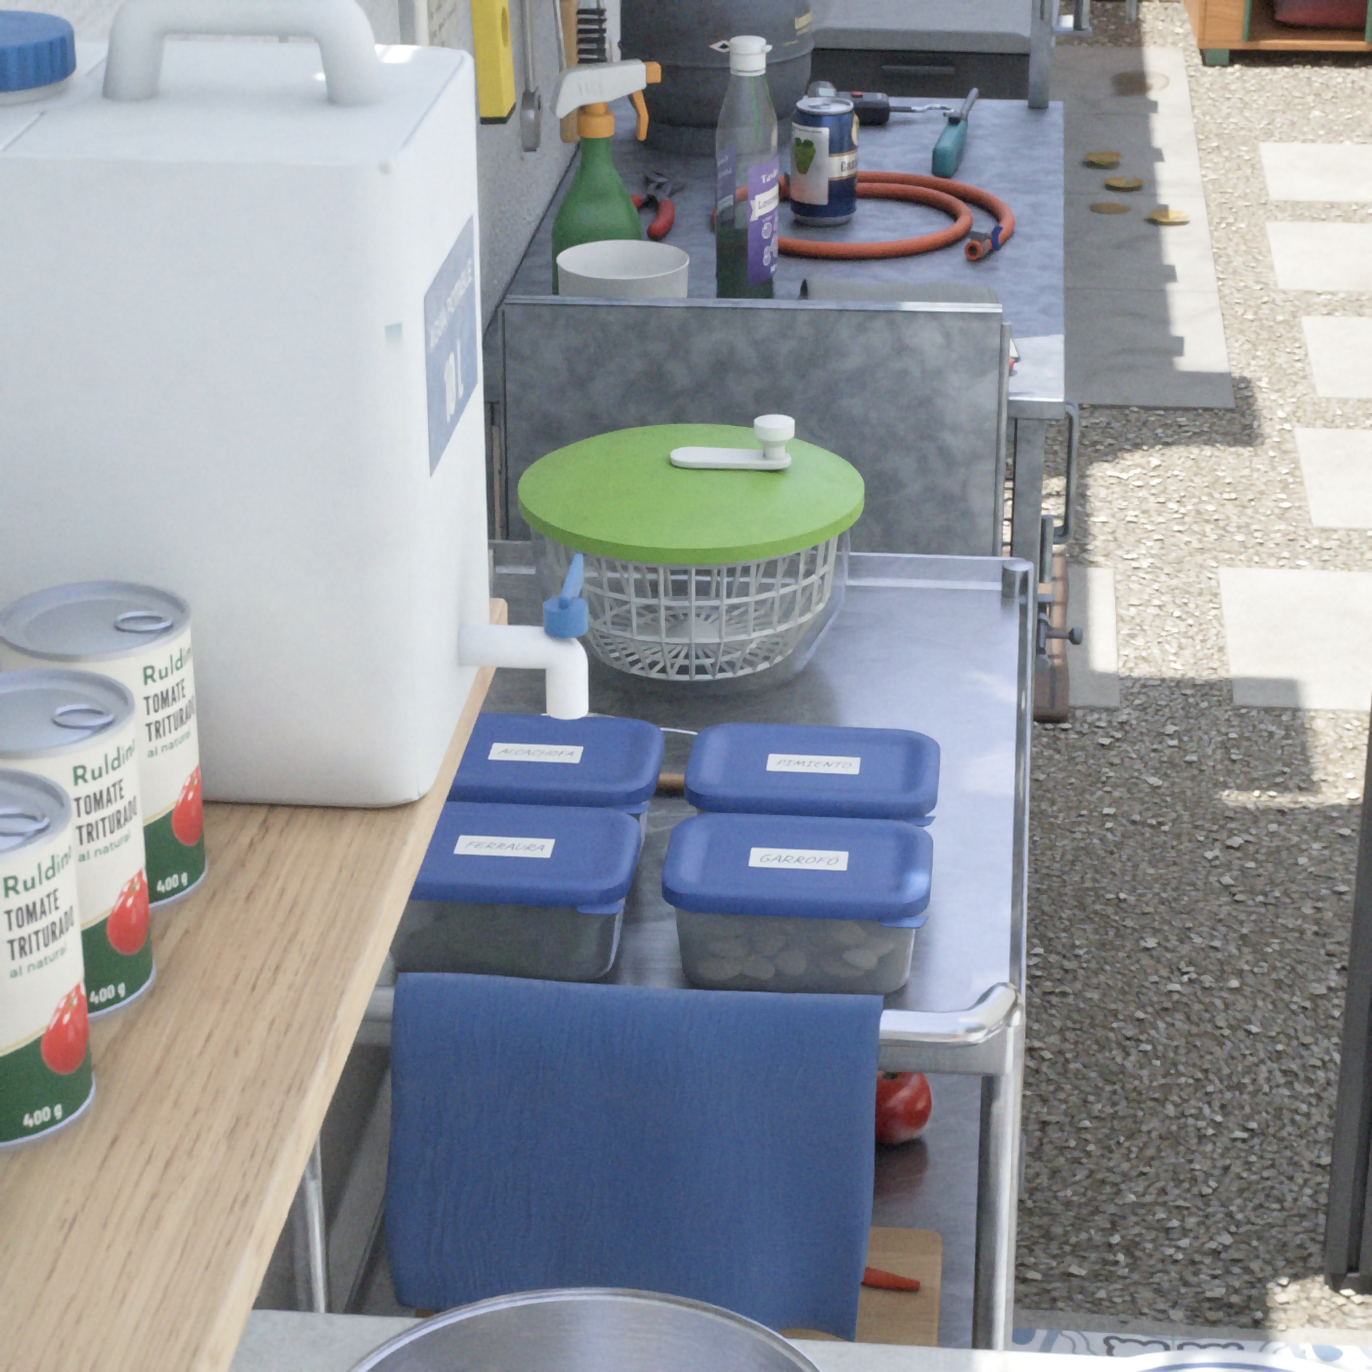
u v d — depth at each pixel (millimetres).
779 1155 1978
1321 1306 3224
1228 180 6910
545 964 2129
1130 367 5782
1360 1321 3201
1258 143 7171
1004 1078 2022
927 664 2563
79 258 1285
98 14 1723
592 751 2249
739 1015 1950
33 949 1112
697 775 2208
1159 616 4791
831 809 2177
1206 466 5356
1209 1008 3755
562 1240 2010
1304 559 4989
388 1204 2008
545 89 3341
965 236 3261
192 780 1291
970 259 3191
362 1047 2559
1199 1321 3202
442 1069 1966
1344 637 4704
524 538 2880
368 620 1334
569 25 3138
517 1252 2015
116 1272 1066
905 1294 2348
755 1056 1951
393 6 2524
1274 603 4818
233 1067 1183
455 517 1410
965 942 2154
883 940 2131
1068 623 4753
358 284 1278
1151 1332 3181
